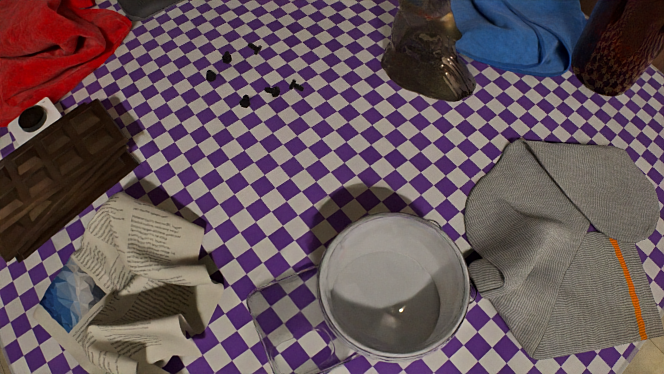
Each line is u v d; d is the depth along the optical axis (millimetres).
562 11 496
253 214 380
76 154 345
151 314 324
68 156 344
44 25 390
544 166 397
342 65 469
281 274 354
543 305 327
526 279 334
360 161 409
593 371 314
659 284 350
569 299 338
